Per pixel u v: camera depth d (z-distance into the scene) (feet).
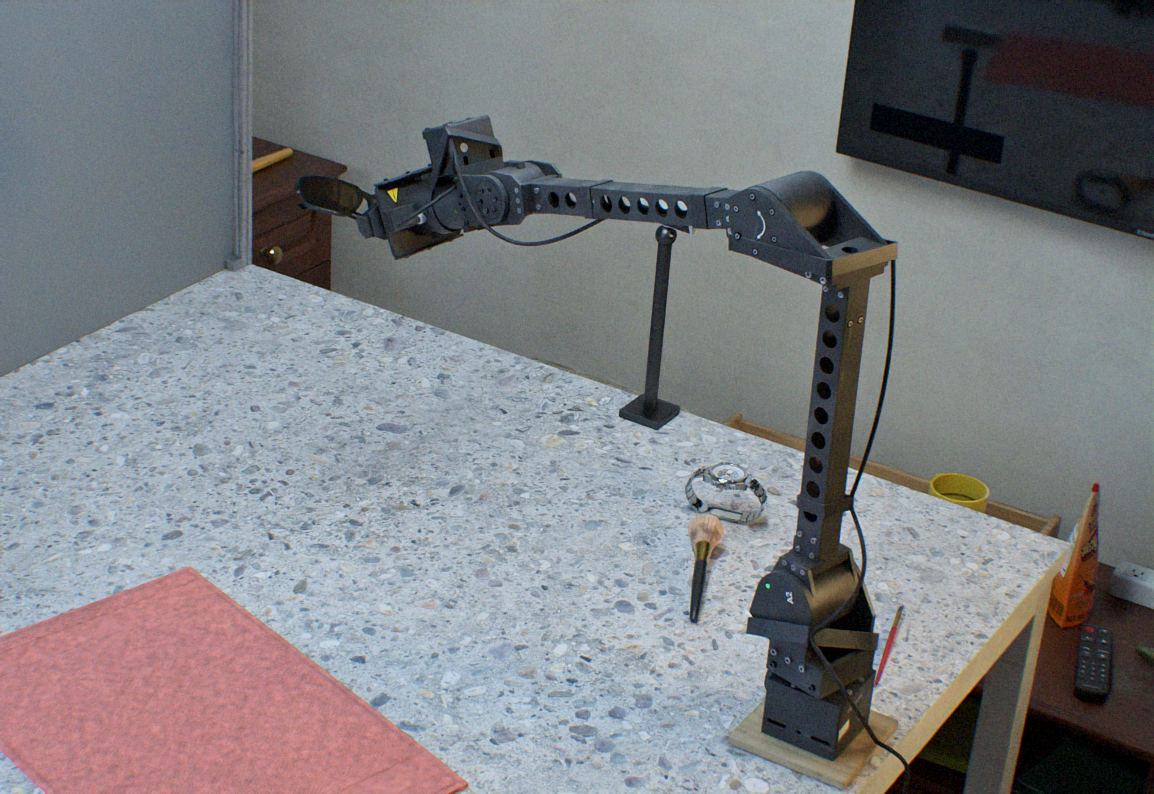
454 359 9.751
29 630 7.594
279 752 7.071
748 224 6.739
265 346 9.740
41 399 9.152
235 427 9.048
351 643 7.686
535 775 7.078
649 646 7.797
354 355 9.719
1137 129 9.404
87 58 9.179
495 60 11.395
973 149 9.861
